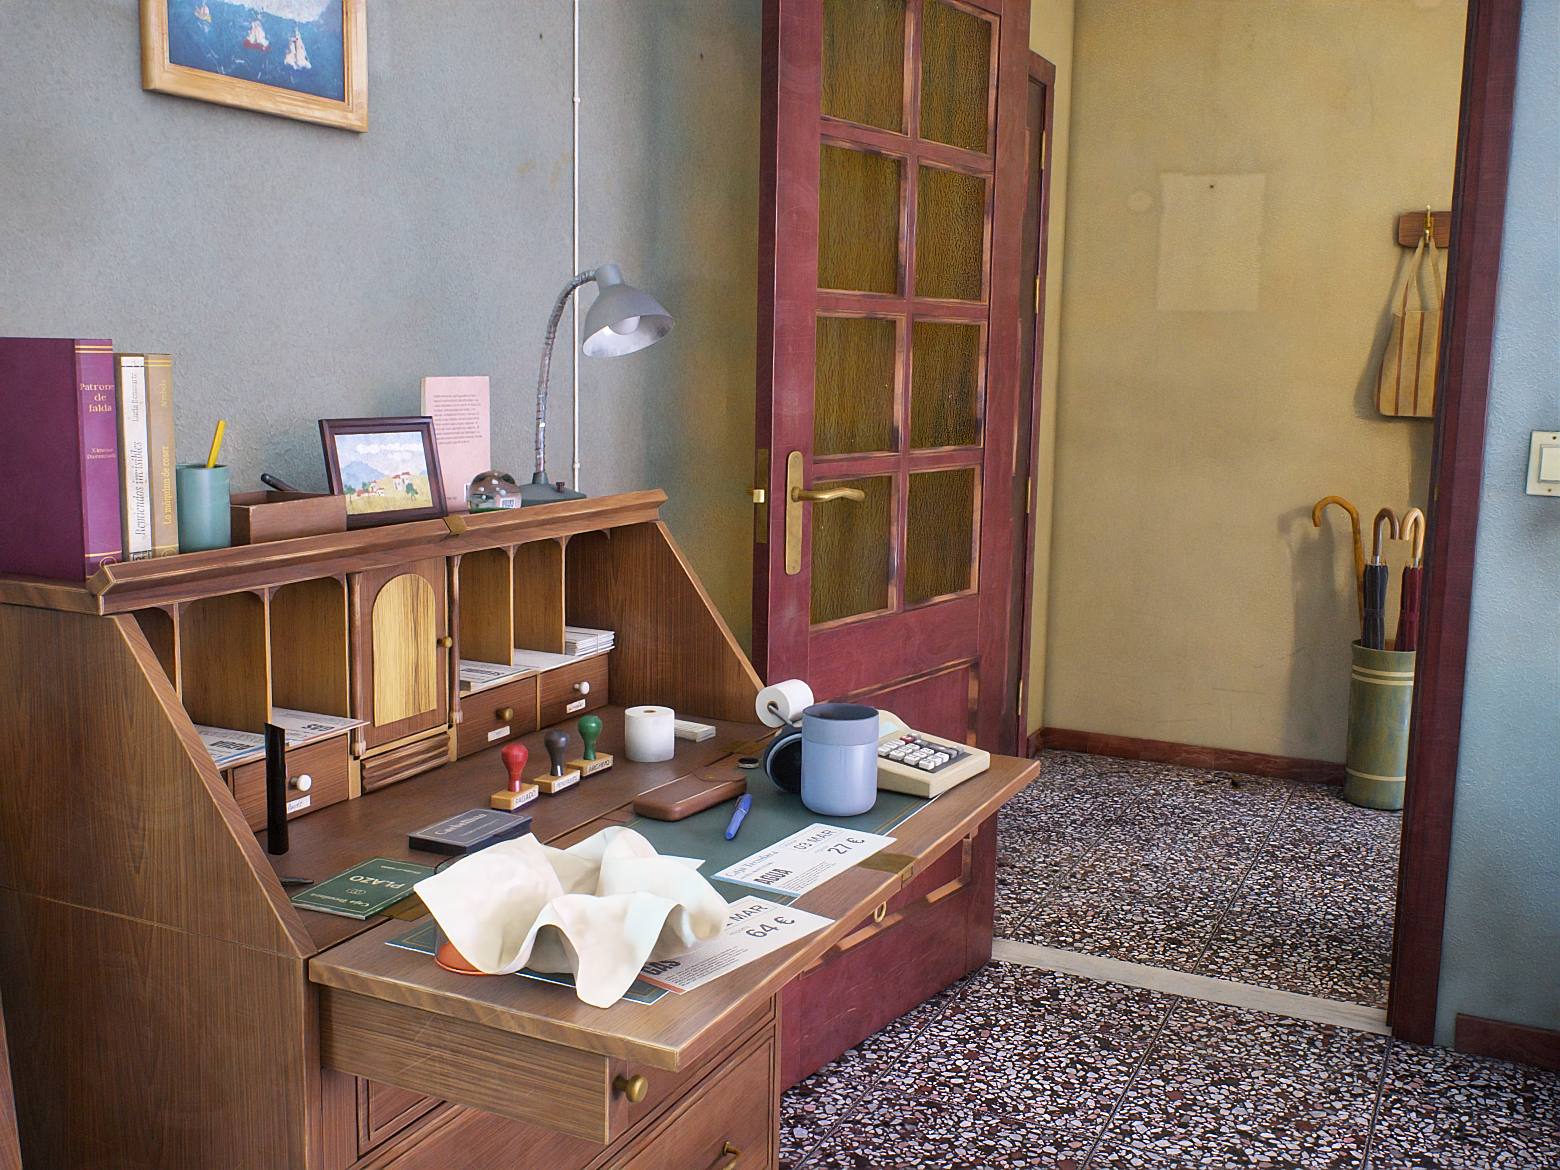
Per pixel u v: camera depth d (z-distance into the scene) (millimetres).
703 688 2147
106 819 1361
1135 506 4850
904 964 2953
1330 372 4551
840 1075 2734
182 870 1327
